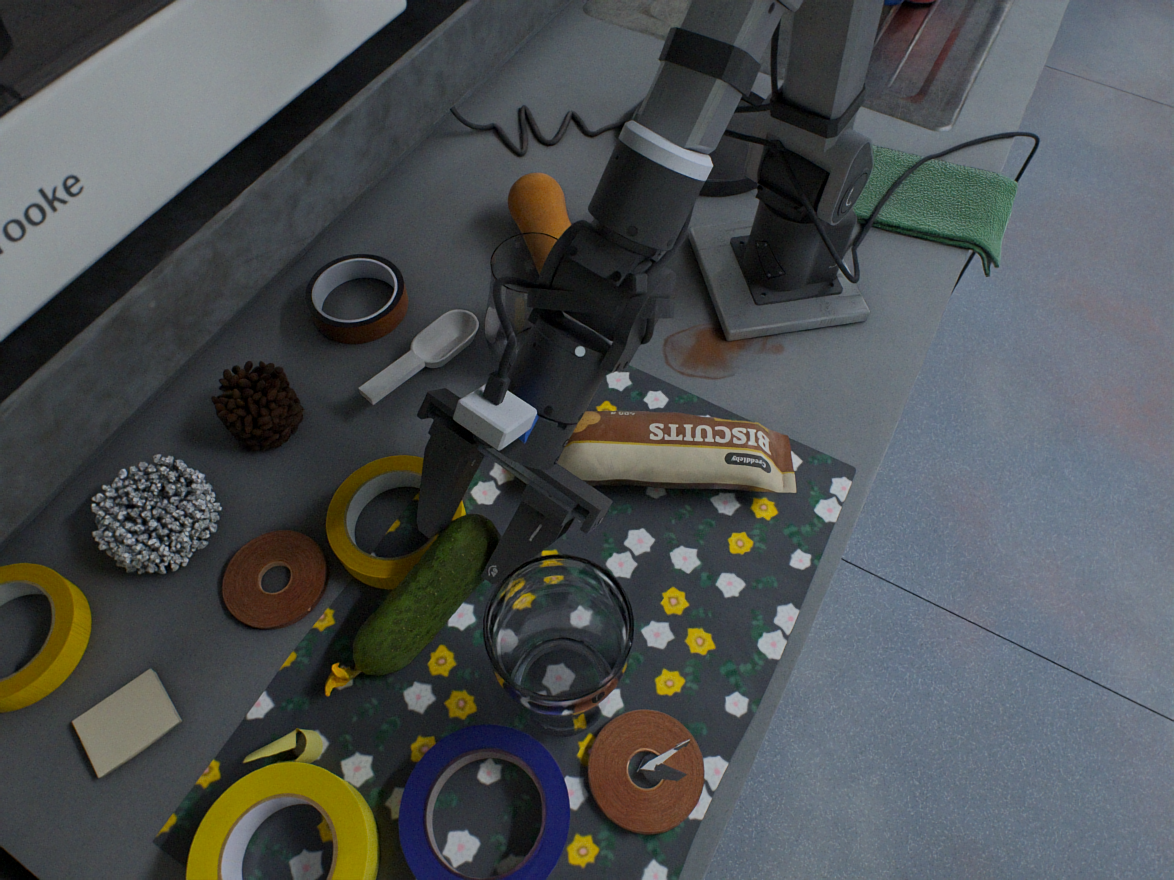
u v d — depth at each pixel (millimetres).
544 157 889
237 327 755
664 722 559
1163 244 2098
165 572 612
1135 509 1671
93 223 214
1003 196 853
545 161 885
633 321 473
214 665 584
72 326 227
